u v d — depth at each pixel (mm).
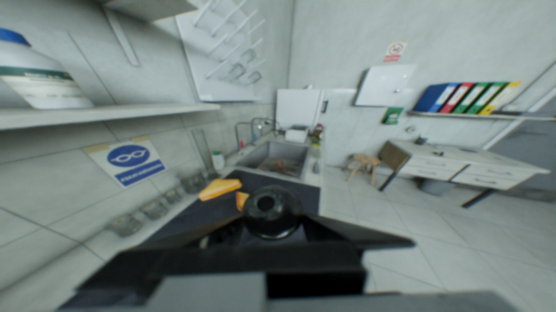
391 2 1063
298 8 1262
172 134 480
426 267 858
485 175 1100
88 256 307
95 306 234
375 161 1556
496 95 998
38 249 278
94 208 340
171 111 290
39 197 264
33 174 253
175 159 514
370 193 1529
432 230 1105
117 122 341
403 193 1539
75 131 285
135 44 344
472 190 1615
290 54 1487
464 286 773
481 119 1260
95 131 311
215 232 62
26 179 248
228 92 695
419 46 1140
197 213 425
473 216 1248
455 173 1168
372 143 1724
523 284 786
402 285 772
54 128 262
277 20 1034
